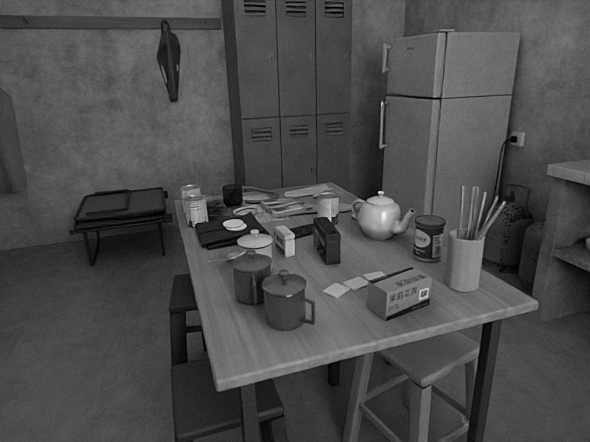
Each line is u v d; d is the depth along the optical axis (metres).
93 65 3.062
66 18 2.912
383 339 0.845
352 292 1.025
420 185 2.732
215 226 1.403
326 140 3.367
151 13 3.084
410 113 2.733
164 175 3.465
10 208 3.164
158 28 3.116
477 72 2.542
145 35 3.114
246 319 0.925
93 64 3.060
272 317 0.872
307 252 1.257
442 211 2.777
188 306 1.525
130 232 3.514
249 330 0.885
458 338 1.296
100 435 1.543
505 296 0.990
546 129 2.541
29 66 2.936
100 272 2.823
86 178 3.276
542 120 2.559
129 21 3.041
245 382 0.760
